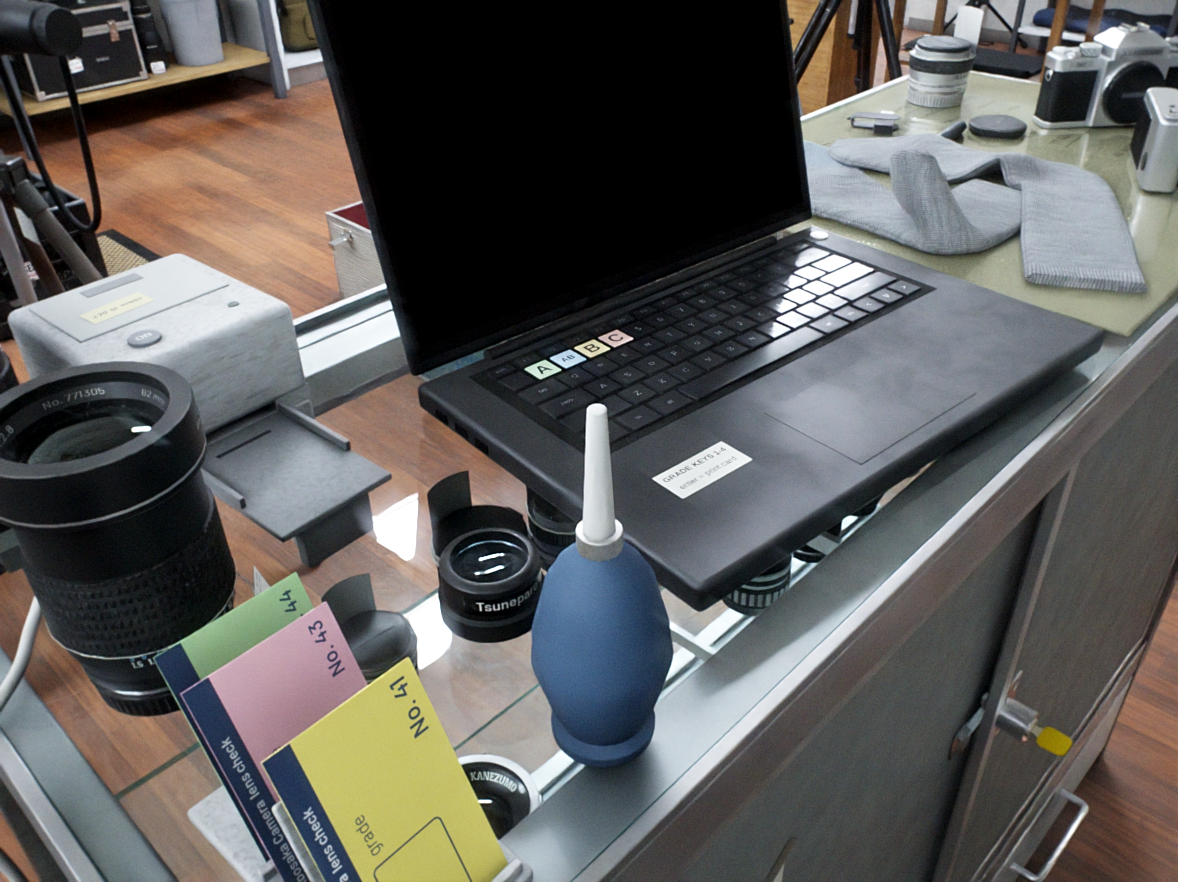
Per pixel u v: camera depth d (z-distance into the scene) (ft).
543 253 2.052
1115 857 4.440
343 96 1.742
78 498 1.103
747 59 2.302
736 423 1.796
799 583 1.575
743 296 2.203
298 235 10.542
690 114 2.227
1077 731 3.950
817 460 1.696
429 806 1.070
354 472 1.635
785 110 2.407
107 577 1.186
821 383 1.901
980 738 2.660
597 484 1.080
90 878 1.155
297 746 0.981
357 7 1.727
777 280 2.267
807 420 1.797
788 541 1.547
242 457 1.678
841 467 1.678
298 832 0.977
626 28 2.080
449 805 1.086
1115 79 3.186
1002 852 3.592
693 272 2.296
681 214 2.262
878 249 2.413
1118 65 3.187
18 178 5.062
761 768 1.389
